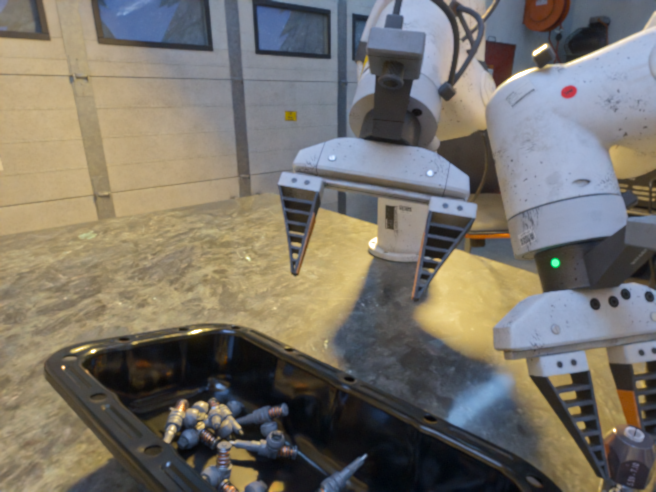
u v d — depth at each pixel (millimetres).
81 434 351
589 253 274
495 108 319
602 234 268
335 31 2672
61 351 298
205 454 305
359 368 434
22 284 639
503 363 440
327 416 322
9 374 429
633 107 269
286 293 602
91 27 1863
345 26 2708
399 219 708
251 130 2474
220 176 2423
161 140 2168
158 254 759
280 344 376
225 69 2287
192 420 306
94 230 903
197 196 2365
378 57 276
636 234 232
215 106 2303
